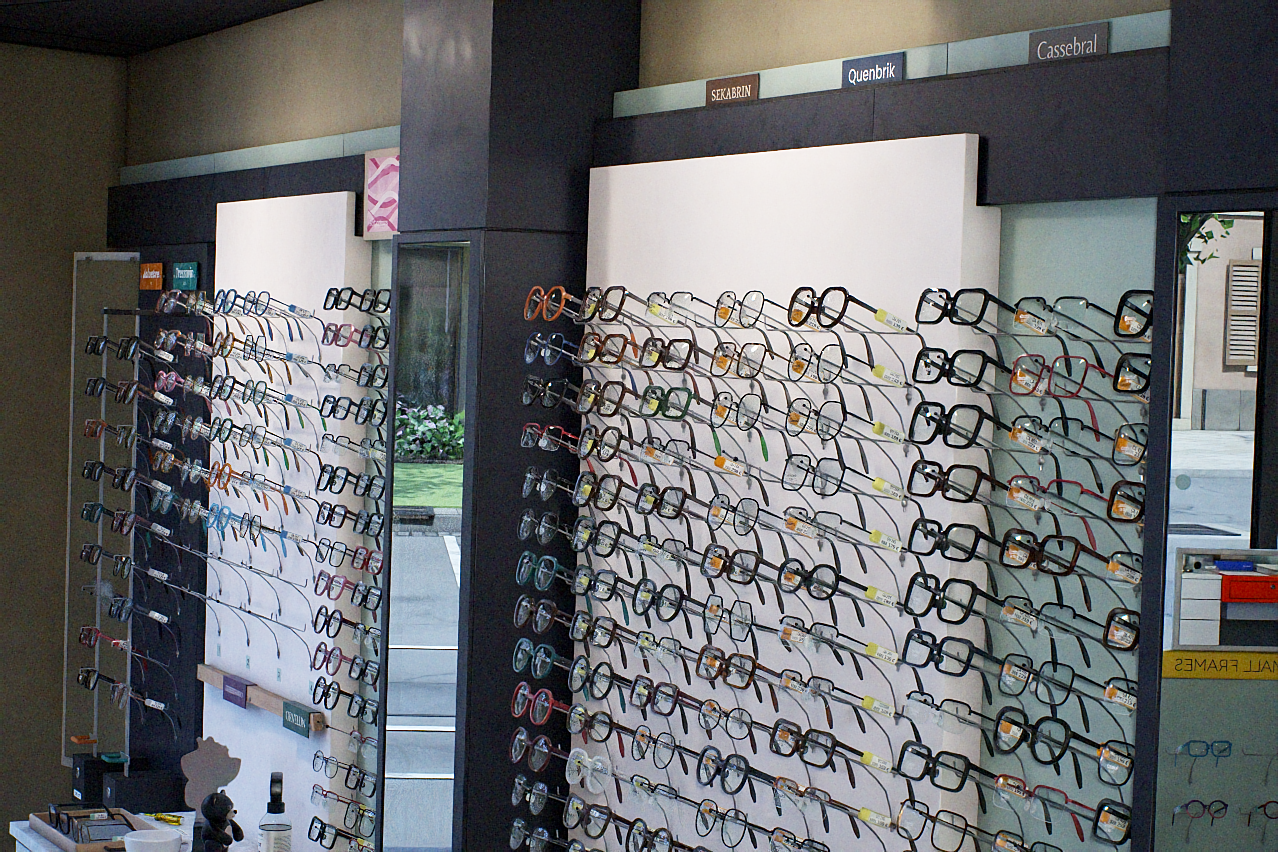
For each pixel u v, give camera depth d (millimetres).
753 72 3490
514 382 3820
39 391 6271
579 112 3848
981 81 2954
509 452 3822
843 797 3155
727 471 3278
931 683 2986
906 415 3041
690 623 3482
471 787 3820
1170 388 2362
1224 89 2309
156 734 5769
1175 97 2370
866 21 3318
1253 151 2273
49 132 6254
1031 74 2867
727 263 3435
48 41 6125
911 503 3029
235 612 5179
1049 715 2871
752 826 3107
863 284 3130
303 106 5240
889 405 3074
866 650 2941
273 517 5070
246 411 5228
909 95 3089
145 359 5754
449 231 3910
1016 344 2937
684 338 3542
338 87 5059
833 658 3181
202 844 5033
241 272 5269
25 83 6194
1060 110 2818
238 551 5263
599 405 3463
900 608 2961
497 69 3782
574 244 3854
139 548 5907
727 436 3429
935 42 3174
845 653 3156
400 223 4087
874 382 3105
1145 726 2386
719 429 3449
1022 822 2914
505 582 3829
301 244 4945
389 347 4102
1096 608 2798
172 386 5231
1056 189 2823
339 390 4748
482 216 3796
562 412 3859
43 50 6228
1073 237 2843
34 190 6230
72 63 6294
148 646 5833
